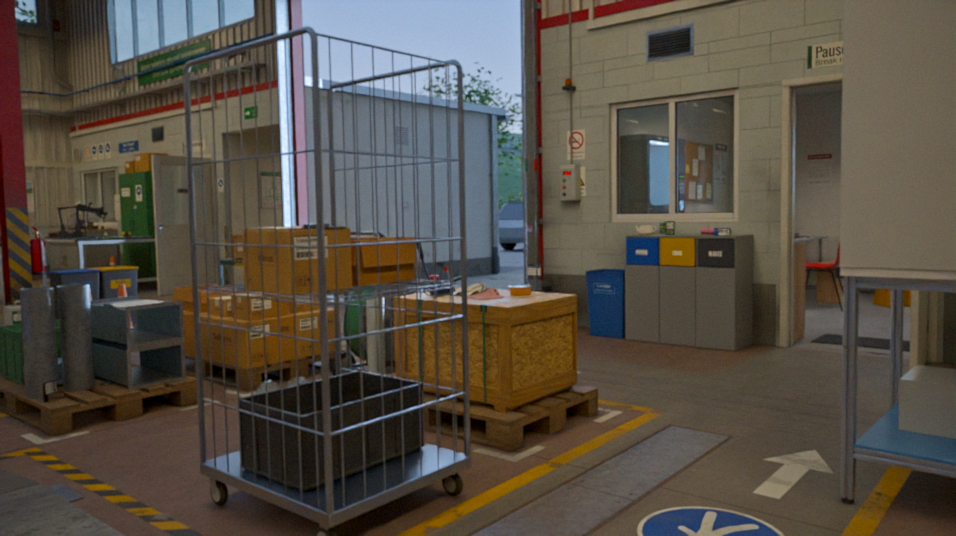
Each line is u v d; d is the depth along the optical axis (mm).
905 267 2492
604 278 6283
